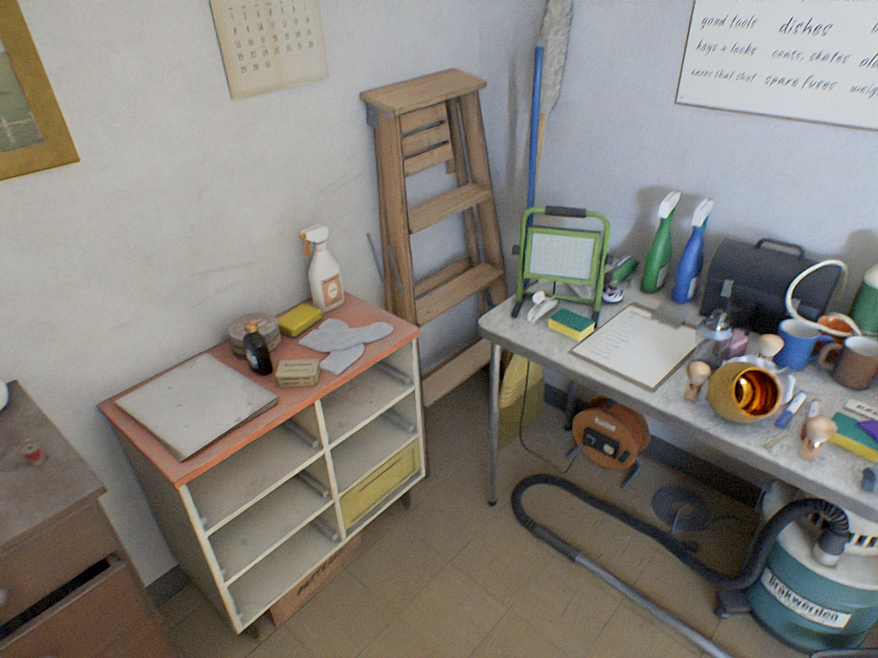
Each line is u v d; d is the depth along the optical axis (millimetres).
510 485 2092
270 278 1639
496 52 1884
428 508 2022
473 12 1847
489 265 2156
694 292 1657
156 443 1284
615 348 1485
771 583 1520
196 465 1227
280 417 1343
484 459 2197
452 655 1619
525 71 1843
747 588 1626
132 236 1323
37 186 1158
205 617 1734
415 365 1682
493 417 1794
